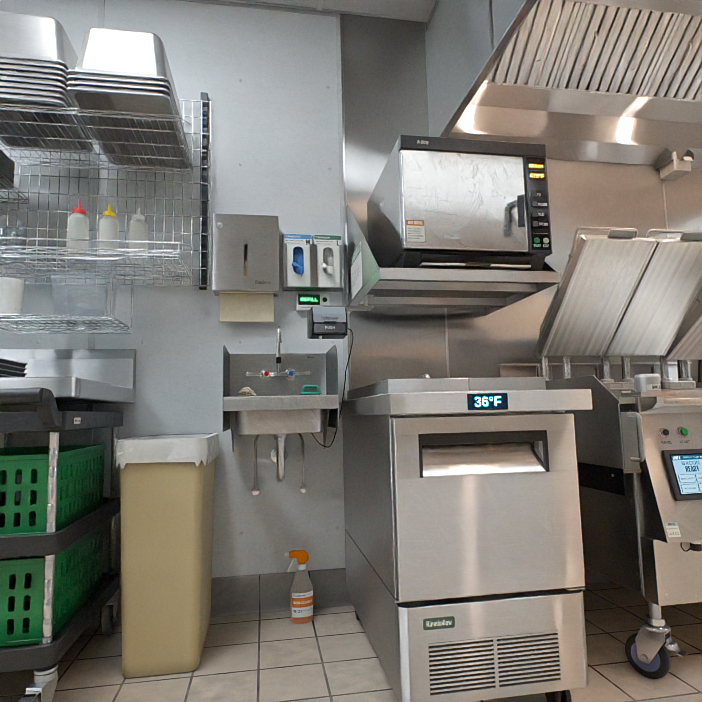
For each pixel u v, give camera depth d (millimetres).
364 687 1555
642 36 2463
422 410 1308
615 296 2025
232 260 2202
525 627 1348
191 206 2270
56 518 1533
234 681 1609
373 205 2221
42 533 1498
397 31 2575
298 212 2392
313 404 1929
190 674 1659
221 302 2244
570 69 2520
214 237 2200
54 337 2160
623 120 2706
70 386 1480
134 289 2234
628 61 2530
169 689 1571
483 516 1361
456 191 1800
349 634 1930
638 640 1582
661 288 2033
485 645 1324
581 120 2664
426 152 1797
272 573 2196
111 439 2079
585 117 2670
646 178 2722
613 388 2300
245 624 2045
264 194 2374
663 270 1982
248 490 2221
